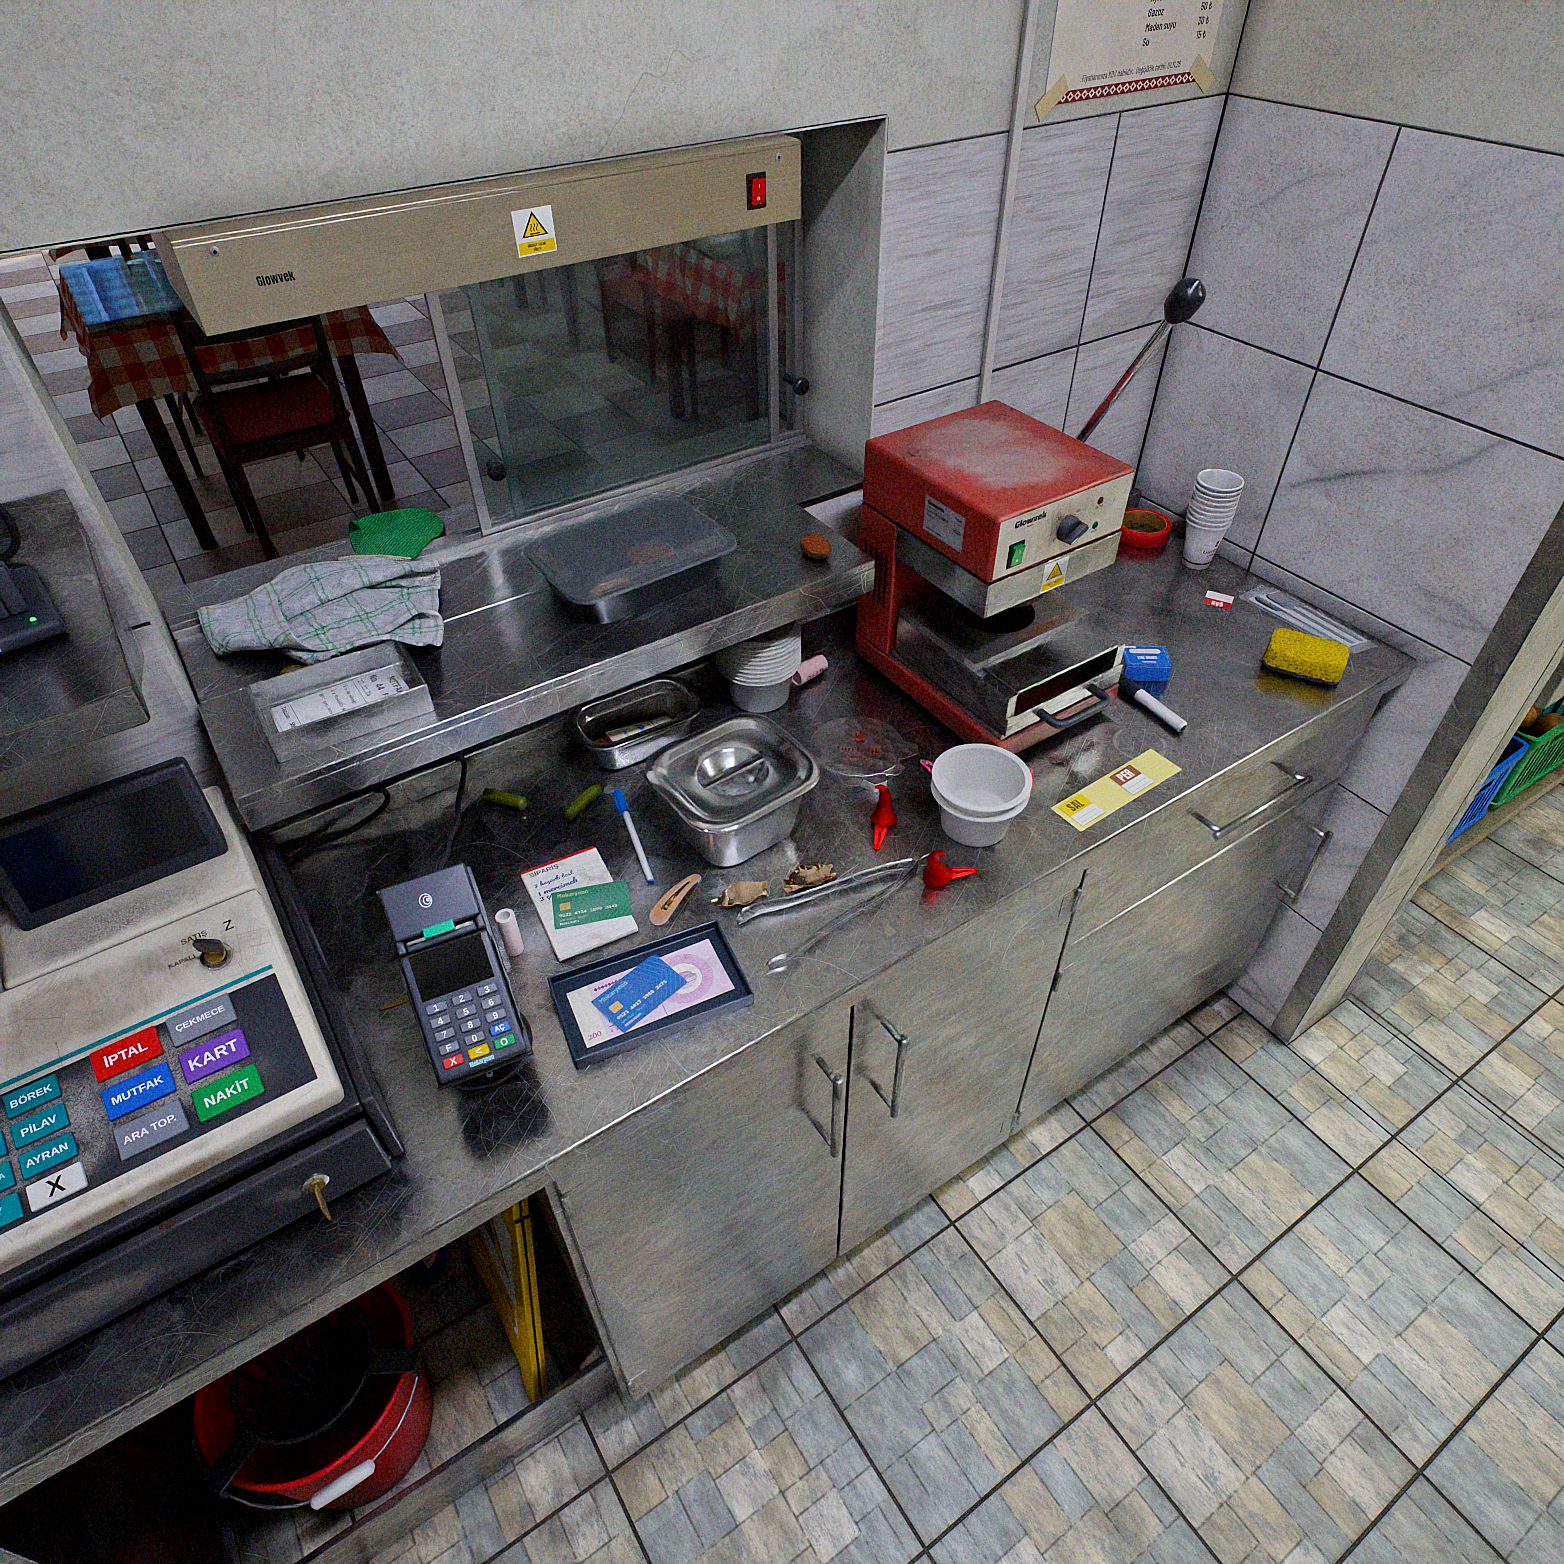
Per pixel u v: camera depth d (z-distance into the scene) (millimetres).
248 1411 1363
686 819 1111
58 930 897
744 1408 1580
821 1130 1261
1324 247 1387
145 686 1051
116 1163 795
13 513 898
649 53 977
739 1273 1411
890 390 1381
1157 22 1281
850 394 1408
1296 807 1611
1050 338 1494
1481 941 2223
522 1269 1344
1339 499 1507
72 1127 804
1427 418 1361
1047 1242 1760
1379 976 2157
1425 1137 1893
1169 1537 1456
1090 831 1232
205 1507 1329
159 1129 809
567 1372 1619
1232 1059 2017
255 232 855
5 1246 755
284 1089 842
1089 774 1305
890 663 1413
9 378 847
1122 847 1312
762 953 1103
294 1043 863
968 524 1159
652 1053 1014
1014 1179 1844
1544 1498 1485
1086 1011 1604
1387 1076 1986
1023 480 1179
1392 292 1337
